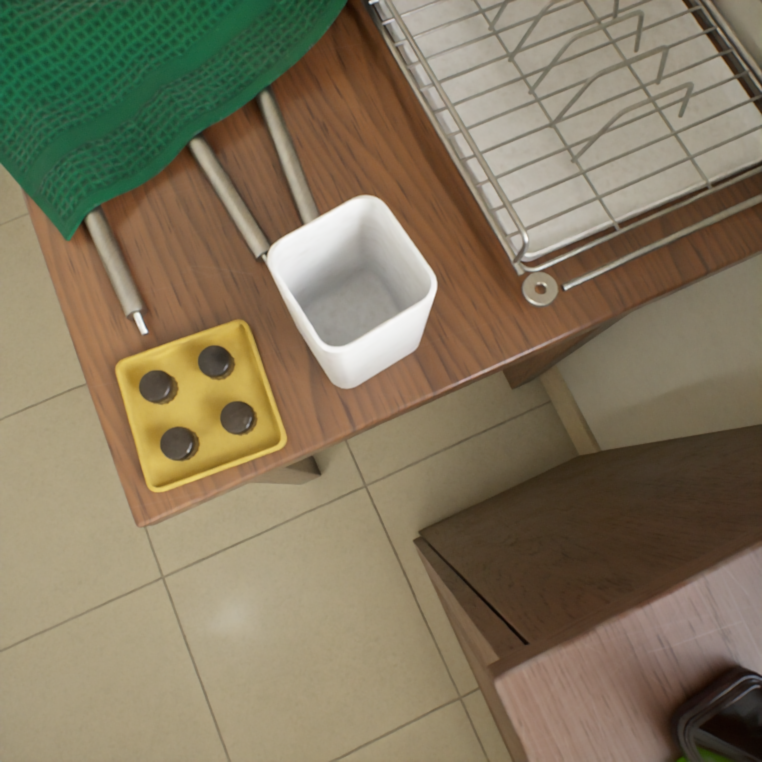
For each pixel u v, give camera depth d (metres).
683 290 0.637
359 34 0.452
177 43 0.423
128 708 1.014
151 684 1.024
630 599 0.276
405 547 1.083
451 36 0.449
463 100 0.419
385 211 0.298
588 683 0.257
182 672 1.029
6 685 1.020
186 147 0.428
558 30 0.452
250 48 0.425
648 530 0.410
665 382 0.749
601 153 0.427
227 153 0.427
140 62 0.422
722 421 0.668
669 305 0.672
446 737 1.011
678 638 0.262
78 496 1.096
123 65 0.422
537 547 0.516
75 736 1.003
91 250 0.408
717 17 0.435
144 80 0.421
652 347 0.744
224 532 1.085
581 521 0.539
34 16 0.397
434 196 0.421
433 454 1.125
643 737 0.252
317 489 1.105
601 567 0.376
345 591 1.064
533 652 0.266
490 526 0.757
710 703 0.245
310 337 0.299
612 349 0.847
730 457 0.516
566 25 0.453
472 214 0.418
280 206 0.417
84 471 1.107
